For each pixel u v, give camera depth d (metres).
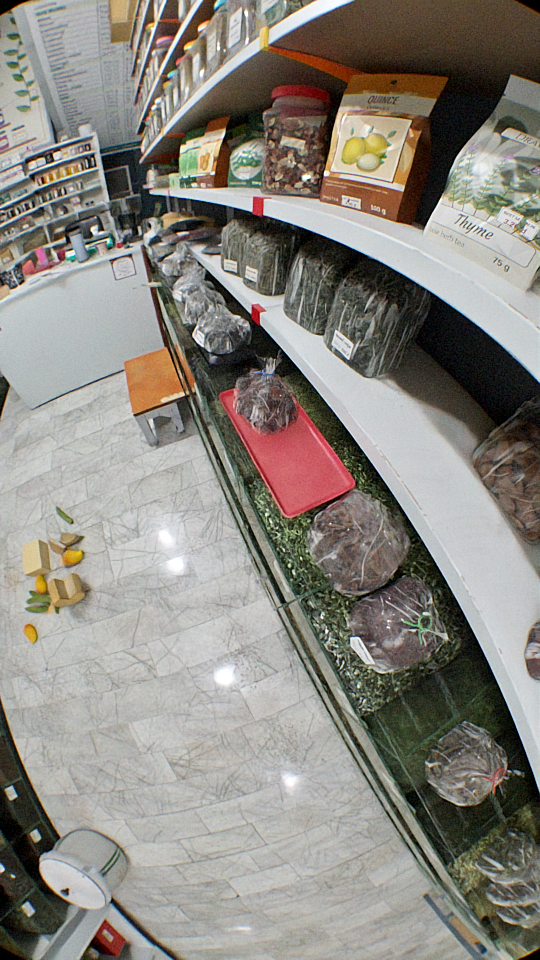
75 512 1.370
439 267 0.150
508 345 0.133
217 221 1.126
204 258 0.684
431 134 0.183
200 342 0.507
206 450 1.475
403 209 0.240
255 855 0.530
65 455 1.558
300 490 0.399
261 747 0.869
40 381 1.607
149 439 1.555
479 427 0.368
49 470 1.494
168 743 0.843
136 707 0.915
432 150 0.207
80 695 0.895
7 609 1.035
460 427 0.363
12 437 1.619
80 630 1.061
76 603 1.125
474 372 0.403
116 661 1.014
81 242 1.046
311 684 1.032
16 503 1.359
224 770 0.797
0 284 1.035
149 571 1.251
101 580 1.201
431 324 0.443
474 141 0.095
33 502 1.374
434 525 0.281
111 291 1.389
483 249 0.162
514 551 0.266
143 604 1.167
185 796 0.702
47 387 1.683
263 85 0.181
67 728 0.789
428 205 0.295
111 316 1.538
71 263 1.199
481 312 0.140
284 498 0.392
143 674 1.001
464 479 0.315
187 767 0.789
